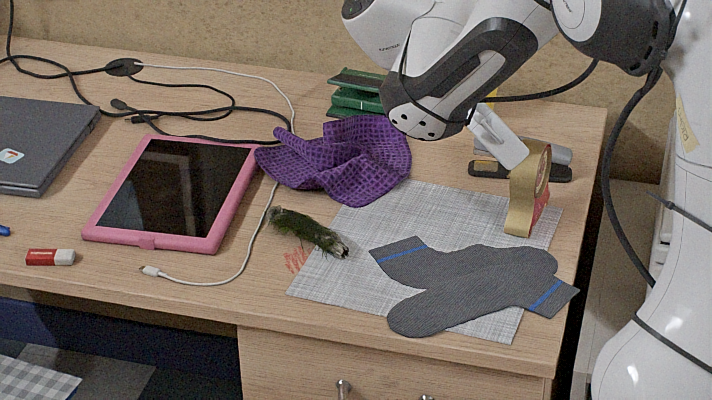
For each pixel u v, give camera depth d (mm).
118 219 1637
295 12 1977
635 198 1920
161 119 1889
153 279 1555
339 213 1667
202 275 1561
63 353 2564
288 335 1530
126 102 1934
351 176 1705
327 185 1681
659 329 948
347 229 1636
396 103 1278
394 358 1503
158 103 1930
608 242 1824
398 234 1625
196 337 2445
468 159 1781
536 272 1541
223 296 1525
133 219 1637
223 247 1610
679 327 938
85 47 2095
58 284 1562
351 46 1984
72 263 1584
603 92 1907
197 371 2500
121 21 2079
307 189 1721
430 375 1502
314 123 1872
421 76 1243
